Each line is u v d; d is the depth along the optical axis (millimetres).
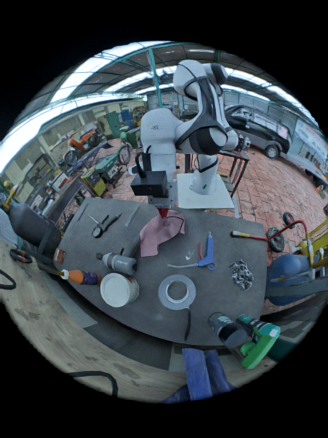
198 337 223
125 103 4509
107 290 284
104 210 591
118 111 4472
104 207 605
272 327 73
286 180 1724
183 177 706
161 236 377
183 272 371
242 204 1474
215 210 1480
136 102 5406
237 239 401
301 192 1417
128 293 275
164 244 439
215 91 104
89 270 405
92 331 228
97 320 335
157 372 67
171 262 396
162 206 331
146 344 280
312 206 1078
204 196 593
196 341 214
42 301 110
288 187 1572
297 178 1781
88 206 641
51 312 106
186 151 238
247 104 3248
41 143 1354
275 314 460
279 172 1935
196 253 401
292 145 2717
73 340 73
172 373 66
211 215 481
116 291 281
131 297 285
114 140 5186
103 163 1807
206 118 133
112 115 3866
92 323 286
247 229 415
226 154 987
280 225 1151
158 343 308
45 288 178
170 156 220
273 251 993
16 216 187
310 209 1067
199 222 470
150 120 162
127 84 2490
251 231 406
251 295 267
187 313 286
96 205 629
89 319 305
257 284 282
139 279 374
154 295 336
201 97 115
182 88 131
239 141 847
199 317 270
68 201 1138
